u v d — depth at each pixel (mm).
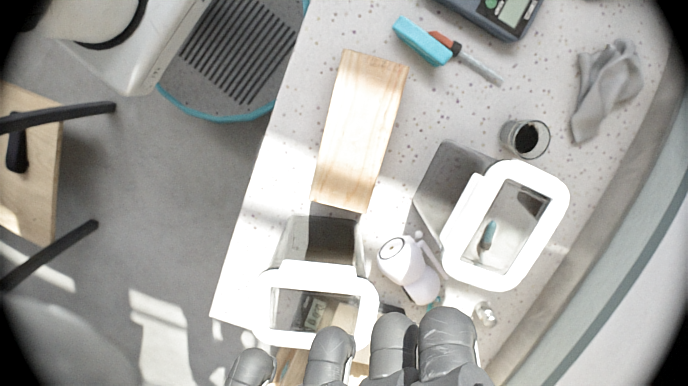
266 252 566
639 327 401
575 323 516
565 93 484
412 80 477
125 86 451
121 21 397
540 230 339
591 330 480
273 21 1015
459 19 450
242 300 598
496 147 511
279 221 547
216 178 1452
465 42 460
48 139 1092
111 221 1514
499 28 426
